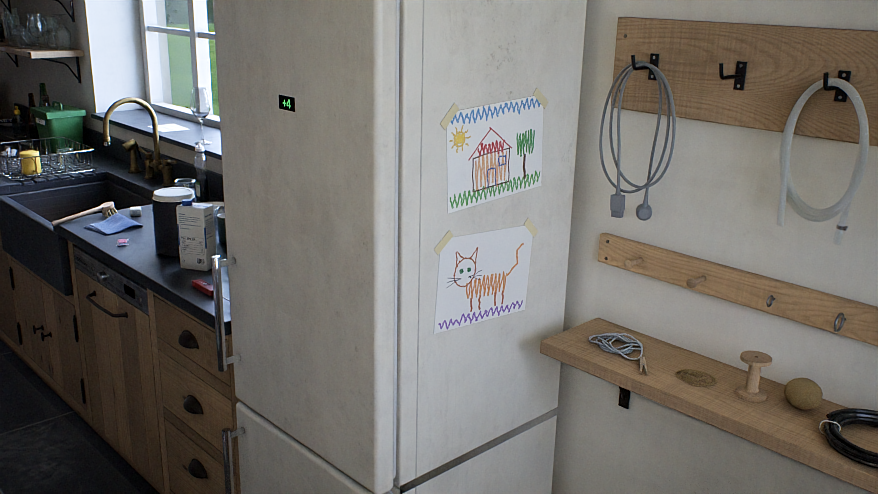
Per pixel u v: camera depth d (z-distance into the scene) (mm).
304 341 1893
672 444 1989
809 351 1697
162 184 3551
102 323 2944
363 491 1843
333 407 1856
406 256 1686
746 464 1853
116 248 2736
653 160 1879
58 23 4302
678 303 1902
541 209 1952
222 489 2470
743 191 1736
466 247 1802
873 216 1557
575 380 2176
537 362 2085
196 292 2374
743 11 1663
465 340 1874
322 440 1918
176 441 2656
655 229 1910
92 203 3772
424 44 1588
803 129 1599
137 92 4277
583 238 2067
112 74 4169
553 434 2211
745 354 1685
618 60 1870
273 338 1994
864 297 1597
